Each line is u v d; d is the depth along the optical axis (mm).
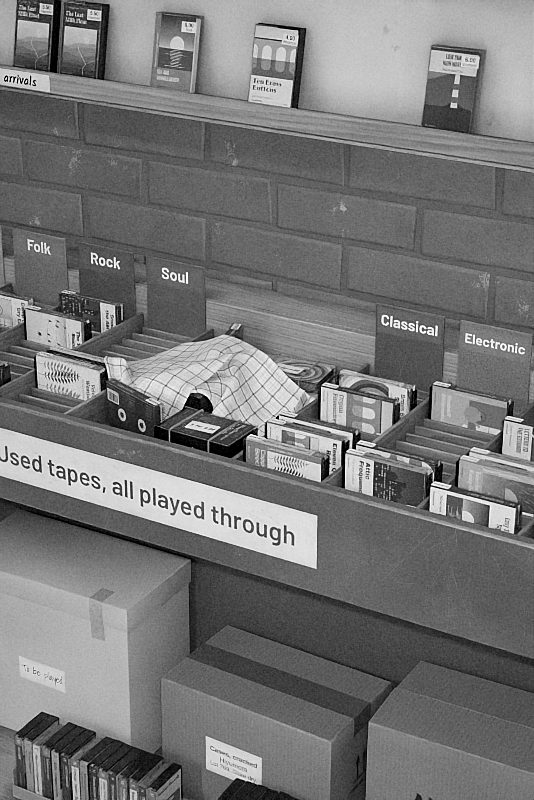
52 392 2190
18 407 2083
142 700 2568
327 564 1909
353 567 1891
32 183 2551
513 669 2383
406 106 2150
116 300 2419
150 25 2312
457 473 1914
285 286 2368
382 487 1908
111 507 2056
